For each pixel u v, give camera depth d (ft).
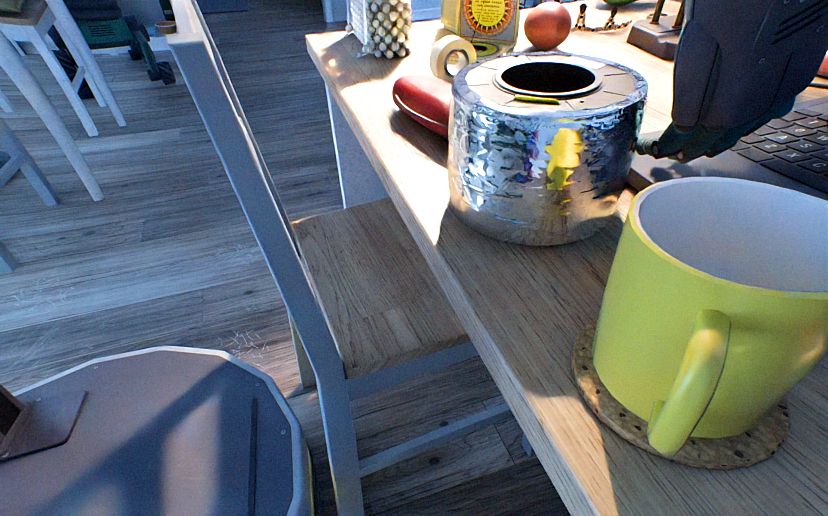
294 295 1.708
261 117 8.046
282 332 4.264
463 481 3.189
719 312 0.579
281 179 6.413
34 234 5.550
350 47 2.485
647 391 0.717
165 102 8.645
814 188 1.201
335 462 2.421
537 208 1.070
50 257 5.215
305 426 3.536
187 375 2.891
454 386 3.762
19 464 2.533
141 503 2.327
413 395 3.709
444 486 3.167
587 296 1.014
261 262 5.047
